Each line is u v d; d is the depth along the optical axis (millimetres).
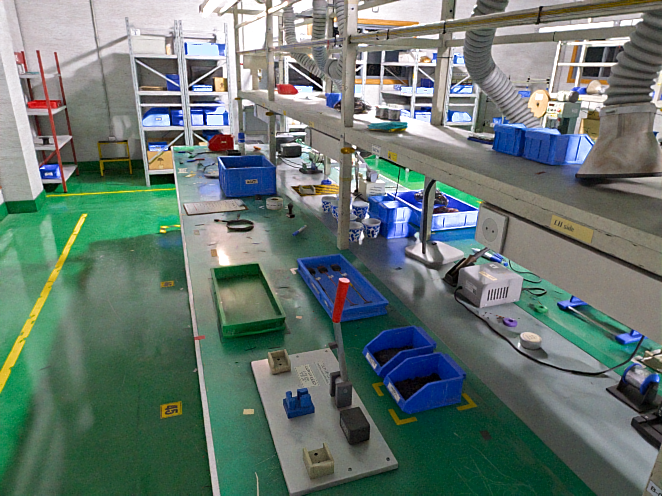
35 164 5031
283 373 1129
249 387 1098
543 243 851
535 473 883
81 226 4502
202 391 1080
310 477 838
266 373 1127
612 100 894
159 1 6345
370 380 1134
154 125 5849
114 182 6175
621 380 1110
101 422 2065
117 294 3205
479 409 1047
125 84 6564
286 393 1001
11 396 2210
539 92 5063
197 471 1830
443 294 1582
